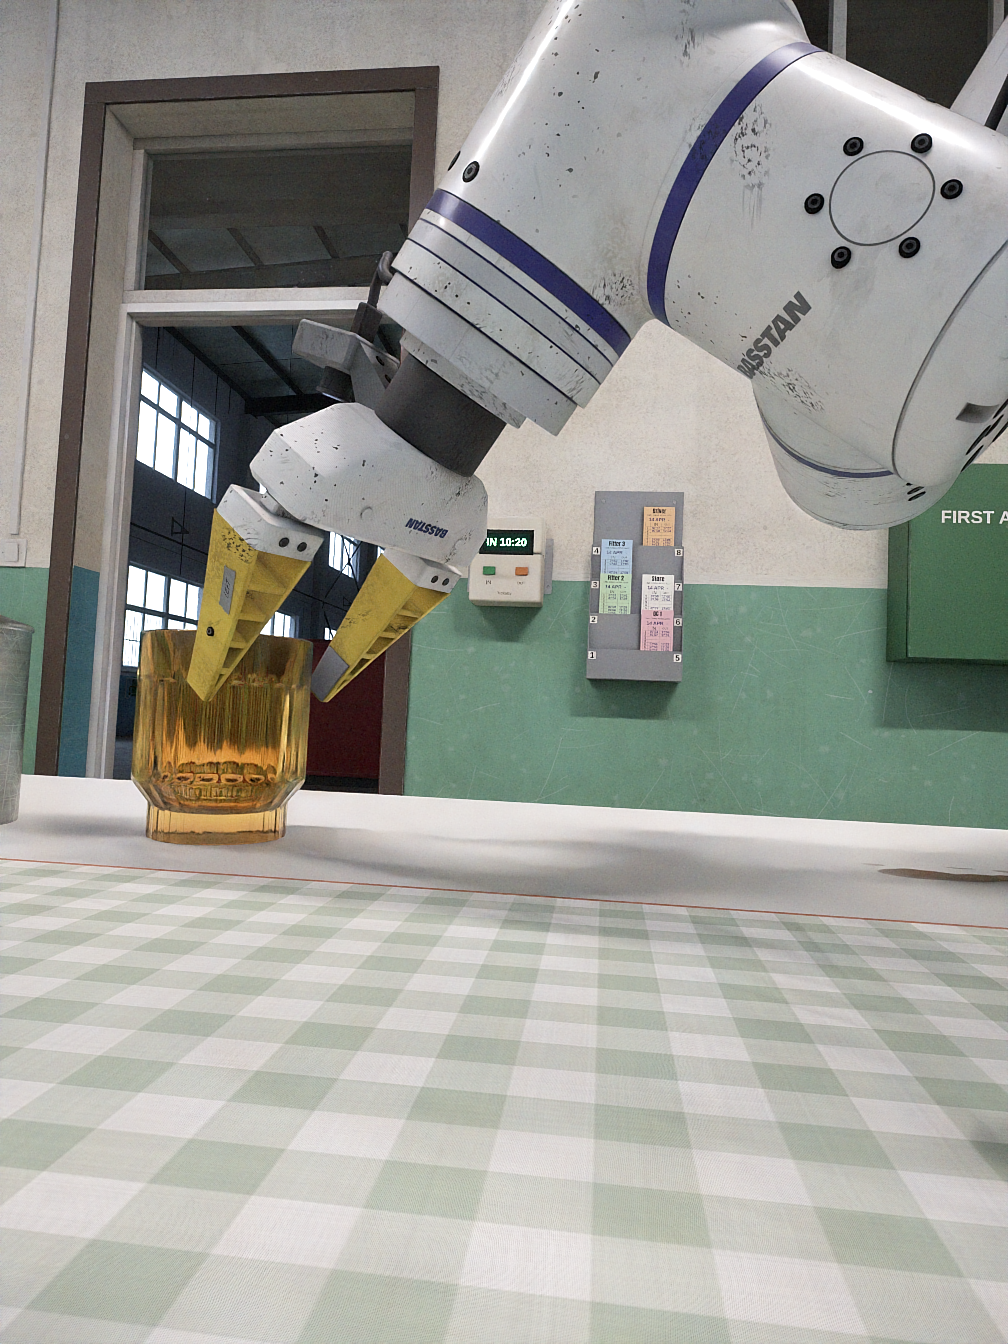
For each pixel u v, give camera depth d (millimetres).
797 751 2309
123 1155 124
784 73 269
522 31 2529
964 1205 121
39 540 2610
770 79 269
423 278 320
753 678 2334
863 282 256
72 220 2664
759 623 2341
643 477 2405
